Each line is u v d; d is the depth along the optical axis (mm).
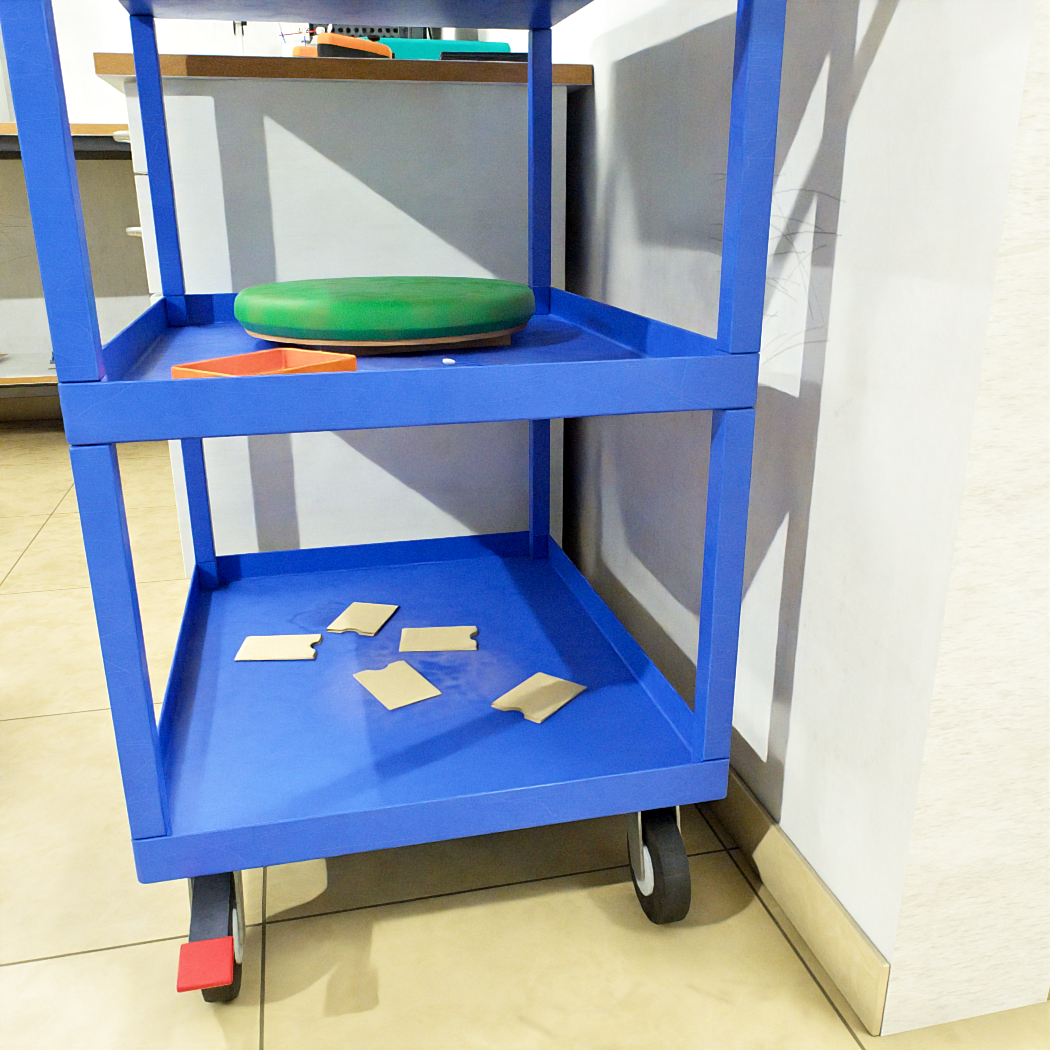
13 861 961
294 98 1190
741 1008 782
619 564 1298
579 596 1233
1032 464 616
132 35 1062
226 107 1177
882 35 654
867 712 737
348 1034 759
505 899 905
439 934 862
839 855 795
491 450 1391
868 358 699
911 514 664
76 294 593
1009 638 657
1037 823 719
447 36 2222
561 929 867
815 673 810
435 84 1221
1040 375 596
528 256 1257
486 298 939
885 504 693
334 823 751
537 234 1229
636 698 992
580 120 1310
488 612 1200
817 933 825
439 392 662
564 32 1349
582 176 1321
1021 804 709
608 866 948
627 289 1182
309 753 897
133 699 683
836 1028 762
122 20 2632
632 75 1109
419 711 969
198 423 632
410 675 1034
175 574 1695
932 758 676
